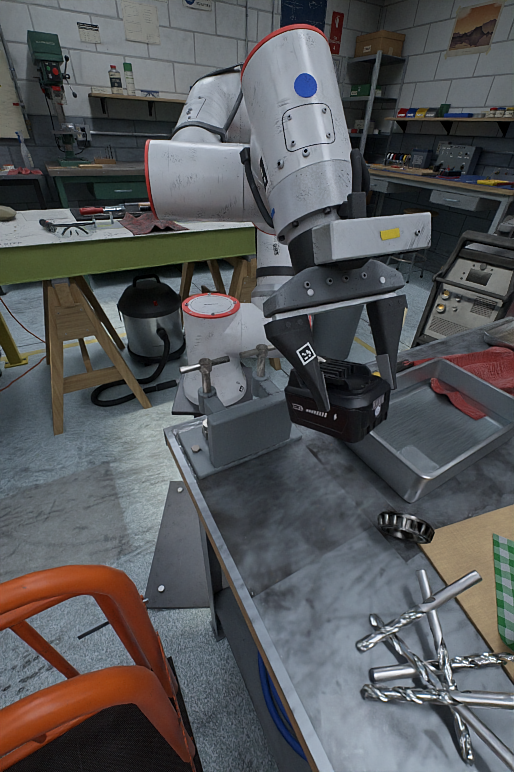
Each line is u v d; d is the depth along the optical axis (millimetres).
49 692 329
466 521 417
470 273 1496
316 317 2064
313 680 294
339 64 3459
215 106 507
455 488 461
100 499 1322
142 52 2717
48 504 1296
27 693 869
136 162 2990
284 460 489
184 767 775
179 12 2694
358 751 261
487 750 265
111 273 3291
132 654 724
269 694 726
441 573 366
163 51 2774
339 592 351
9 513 1261
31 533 1203
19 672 901
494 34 2682
